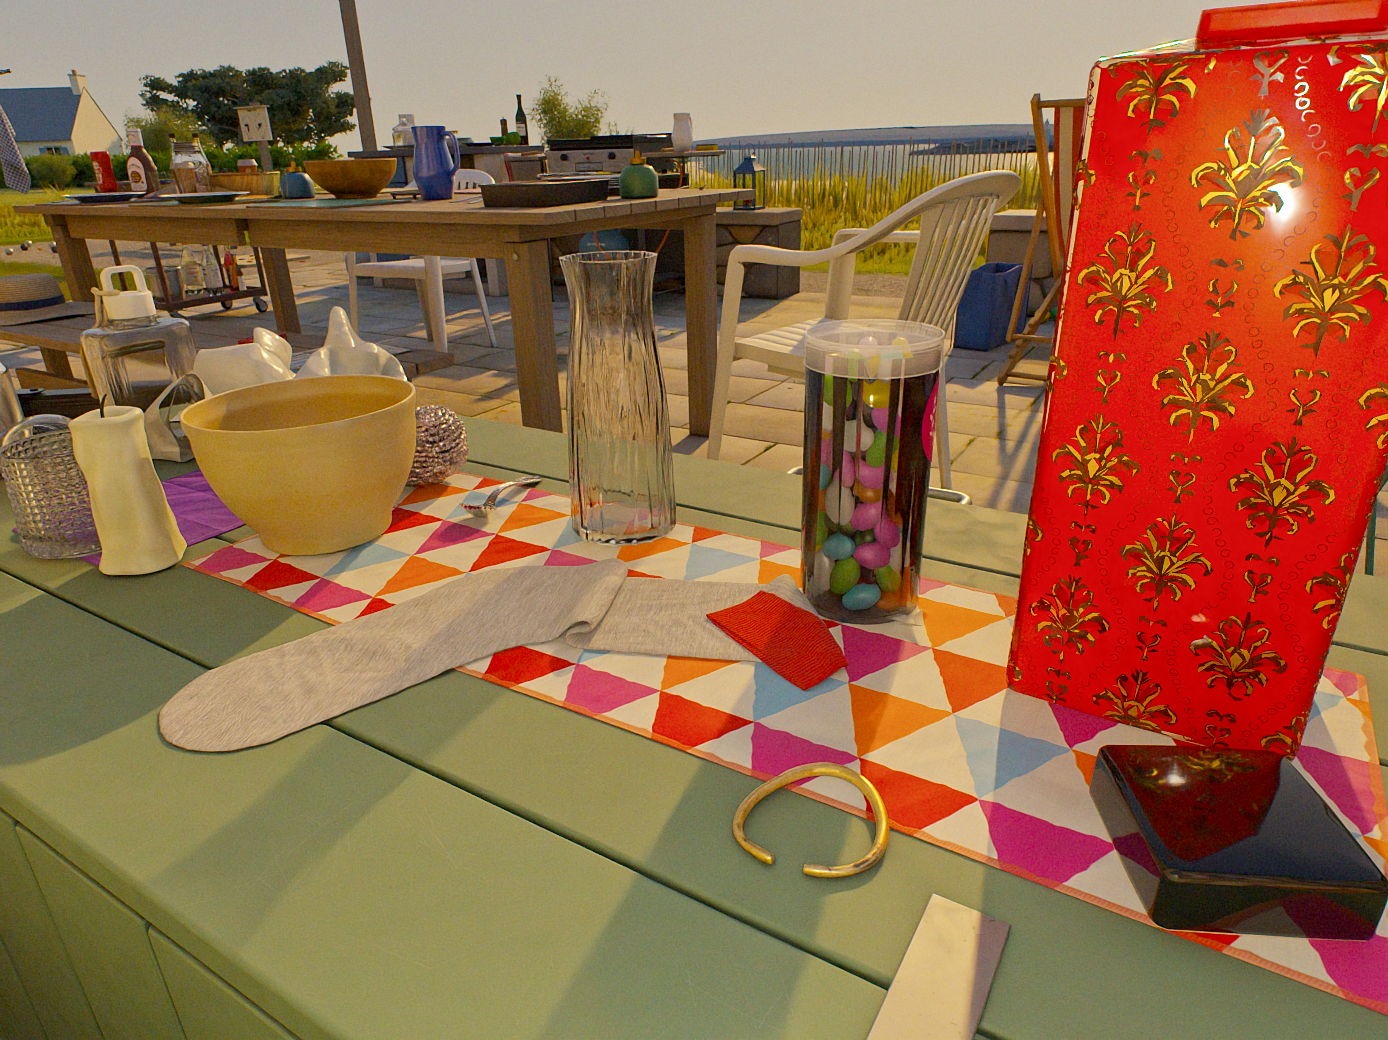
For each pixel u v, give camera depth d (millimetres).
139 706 473
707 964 313
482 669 496
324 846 373
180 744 438
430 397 3346
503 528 681
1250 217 331
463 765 419
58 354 2870
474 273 4002
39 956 501
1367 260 318
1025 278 3334
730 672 485
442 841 373
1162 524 386
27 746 443
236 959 322
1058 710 445
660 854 363
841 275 2338
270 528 618
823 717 445
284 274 3716
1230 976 303
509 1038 289
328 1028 296
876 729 435
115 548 617
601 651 510
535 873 355
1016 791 390
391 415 615
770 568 603
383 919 336
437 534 674
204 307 5597
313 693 474
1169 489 380
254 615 564
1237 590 380
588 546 646
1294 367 341
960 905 332
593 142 4885
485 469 812
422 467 745
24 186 6531
